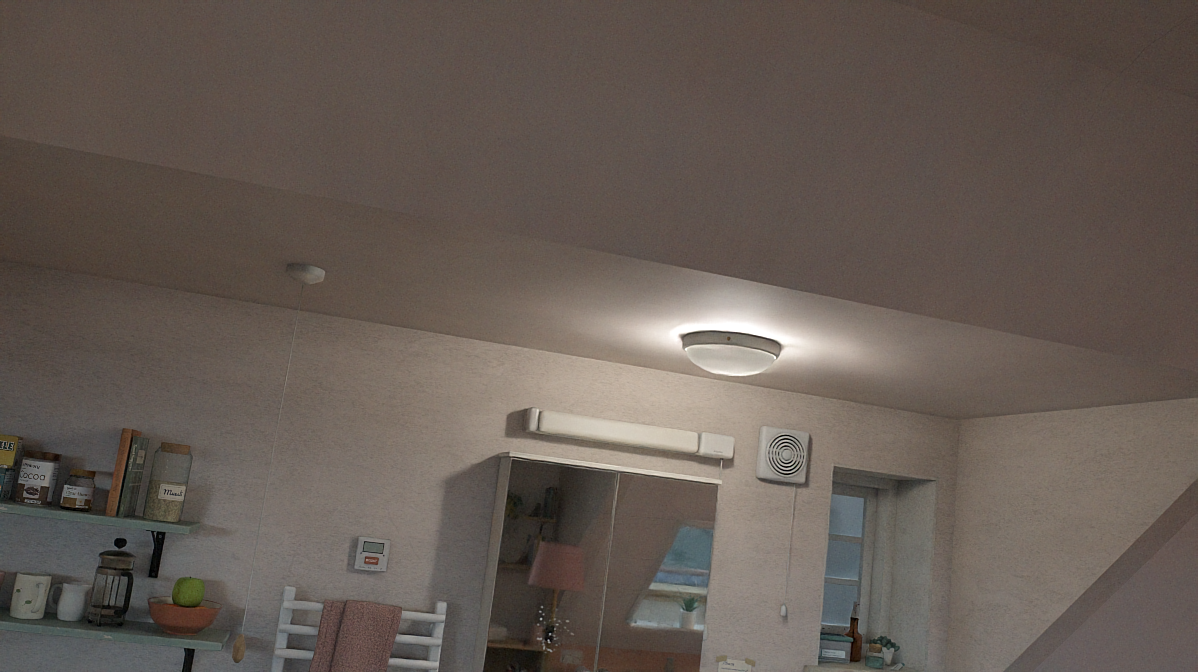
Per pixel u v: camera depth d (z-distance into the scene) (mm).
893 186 1587
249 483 2478
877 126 1509
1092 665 2776
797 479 2892
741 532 2857
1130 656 2767
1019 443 2842
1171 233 1713
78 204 1721
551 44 1368
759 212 1595
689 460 2843
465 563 2609
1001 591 2805
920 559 3086
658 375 2854
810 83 1448
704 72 1420
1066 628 2612
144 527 2213
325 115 1404
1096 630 2639
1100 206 1656
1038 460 2751
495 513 2611
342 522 2531
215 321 2513
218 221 1725
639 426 2734
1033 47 1443
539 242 1607
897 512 3258
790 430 2913
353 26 1321
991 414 2937
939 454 3098
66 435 2367
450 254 1763
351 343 2608
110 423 2401
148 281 2423
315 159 1450
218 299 2524
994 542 2873
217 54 1326
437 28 1336
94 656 2310
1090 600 2528
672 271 1690
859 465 3006
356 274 2035
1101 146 1574
